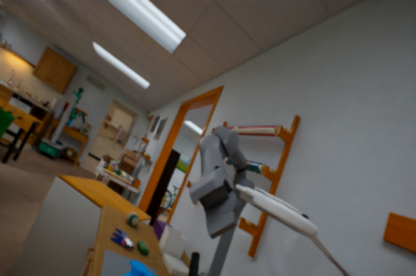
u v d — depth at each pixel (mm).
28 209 2826
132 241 1164
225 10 1557
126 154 4750
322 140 917
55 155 5461
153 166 3523
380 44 861
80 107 6448
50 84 5845
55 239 1770
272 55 1589
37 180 3821
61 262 1724
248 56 1882
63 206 1818
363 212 678
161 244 1287
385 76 791
